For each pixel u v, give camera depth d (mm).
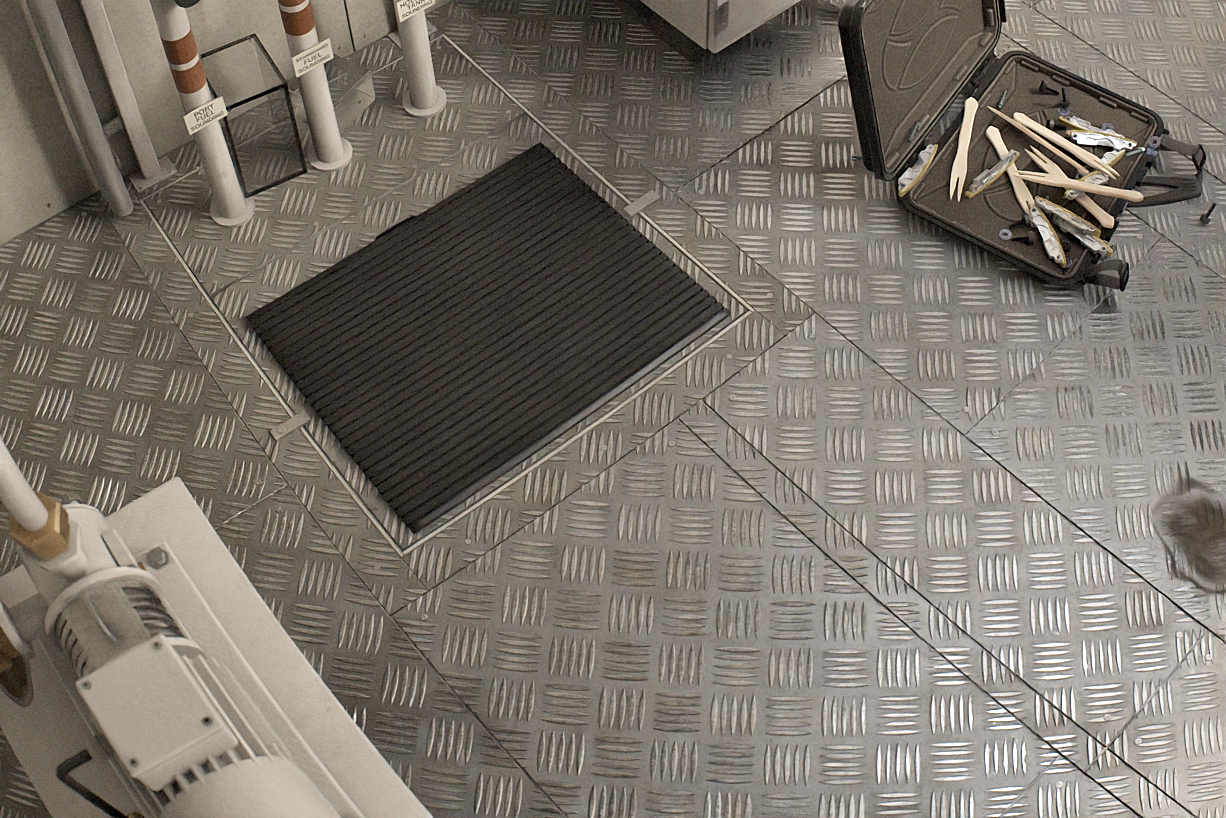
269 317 1682
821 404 1584
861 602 1367
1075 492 1459
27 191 1764
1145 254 1743
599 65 2068
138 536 1111
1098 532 1412
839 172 1886
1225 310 1654
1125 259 1737
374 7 2077
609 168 1901
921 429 1547
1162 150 1869
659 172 1894
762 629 1346
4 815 1098
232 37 1906
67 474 1482
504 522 1461
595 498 1487
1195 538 1386
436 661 1317
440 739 1240
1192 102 1971
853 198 1847
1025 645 1305
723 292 1726
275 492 1486
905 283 1727
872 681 1287
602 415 1583
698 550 1430
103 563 944
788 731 1245
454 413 1579
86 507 996
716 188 1869
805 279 1739
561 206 1835
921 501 1467
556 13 2164
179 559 1095
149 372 1615
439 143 1942
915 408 1572
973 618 1339
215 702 844
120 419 1554
